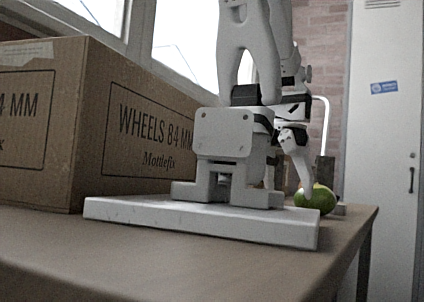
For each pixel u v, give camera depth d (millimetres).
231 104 410
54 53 322
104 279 132
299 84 485
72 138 305
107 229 242
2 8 688
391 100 1586
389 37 1616
